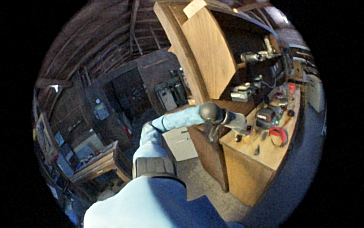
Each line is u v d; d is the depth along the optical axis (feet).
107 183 5.232
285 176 2.325
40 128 1.256
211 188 4.046
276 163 1.148
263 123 1.954
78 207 3.299
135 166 0.689
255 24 1.379
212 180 4.416
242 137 2.128
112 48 9.708
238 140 2.054
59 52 2.010
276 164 1.134
